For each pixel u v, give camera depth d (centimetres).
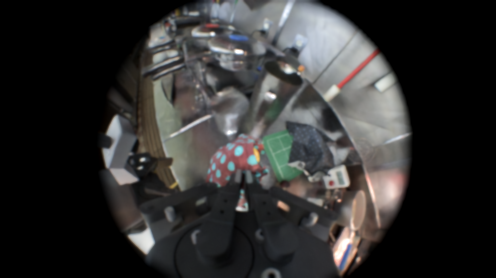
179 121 27.9
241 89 34.0
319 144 27.4
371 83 17.1
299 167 31.2
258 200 5.5
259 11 26.9
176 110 28.7
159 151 95.7
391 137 17.3
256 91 24.8
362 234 31.4
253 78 38.4
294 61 37.6
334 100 33.7
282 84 18.5
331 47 20.9
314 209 5.2
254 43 20.7
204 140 28.3
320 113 41.5
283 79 26.7
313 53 28.1
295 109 42.9
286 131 36.7
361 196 28.6
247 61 23.1
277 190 7.7
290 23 24.2
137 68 103.9
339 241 27.0
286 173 31.3
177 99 30.0
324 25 16.4
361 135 29.2
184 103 30.3
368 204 31.0
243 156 14.6
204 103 32.3
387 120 17.1
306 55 31.1
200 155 26.7
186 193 5.4
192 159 25.7
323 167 29.0
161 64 14.1
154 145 95.4
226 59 21.5
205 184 7.2
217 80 33.2
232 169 15.5
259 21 32.2
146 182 8.6
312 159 28.8
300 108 44.3
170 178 91.2
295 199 6.5
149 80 118.8
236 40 19.2
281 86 19.1
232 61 22.2
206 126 29.8
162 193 9.0
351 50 16.1
